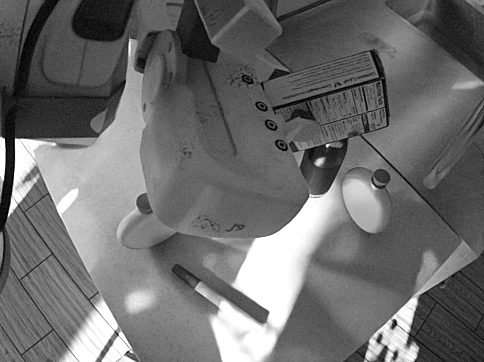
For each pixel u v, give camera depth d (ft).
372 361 3.915
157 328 1.530
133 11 0.525
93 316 4.291
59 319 4.243
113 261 1.705
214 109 0.699
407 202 1.867
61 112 0.575
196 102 0.691
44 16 0.459
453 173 1.962
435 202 1.860
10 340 4.022
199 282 1.607
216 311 1.576
